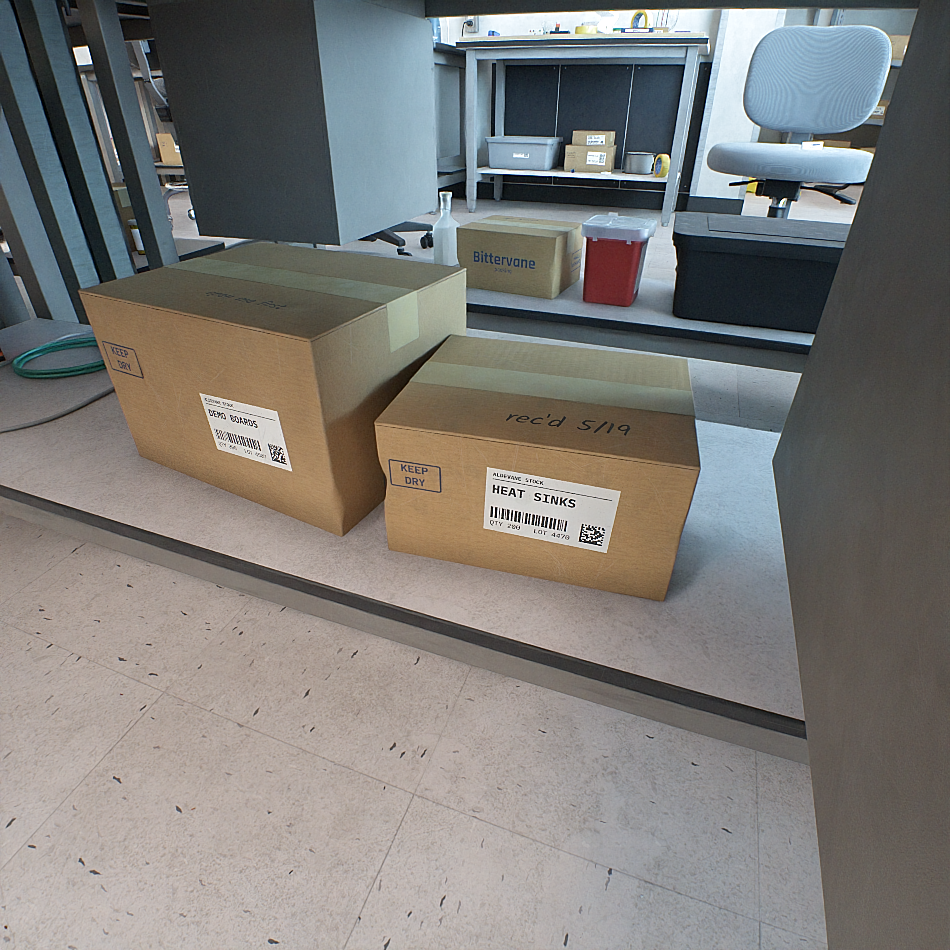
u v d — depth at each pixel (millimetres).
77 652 646
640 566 436
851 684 237
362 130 1199
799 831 485
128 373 555
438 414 439
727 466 617
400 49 1269
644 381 492
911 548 210
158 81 2491
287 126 1113
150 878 453
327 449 464
